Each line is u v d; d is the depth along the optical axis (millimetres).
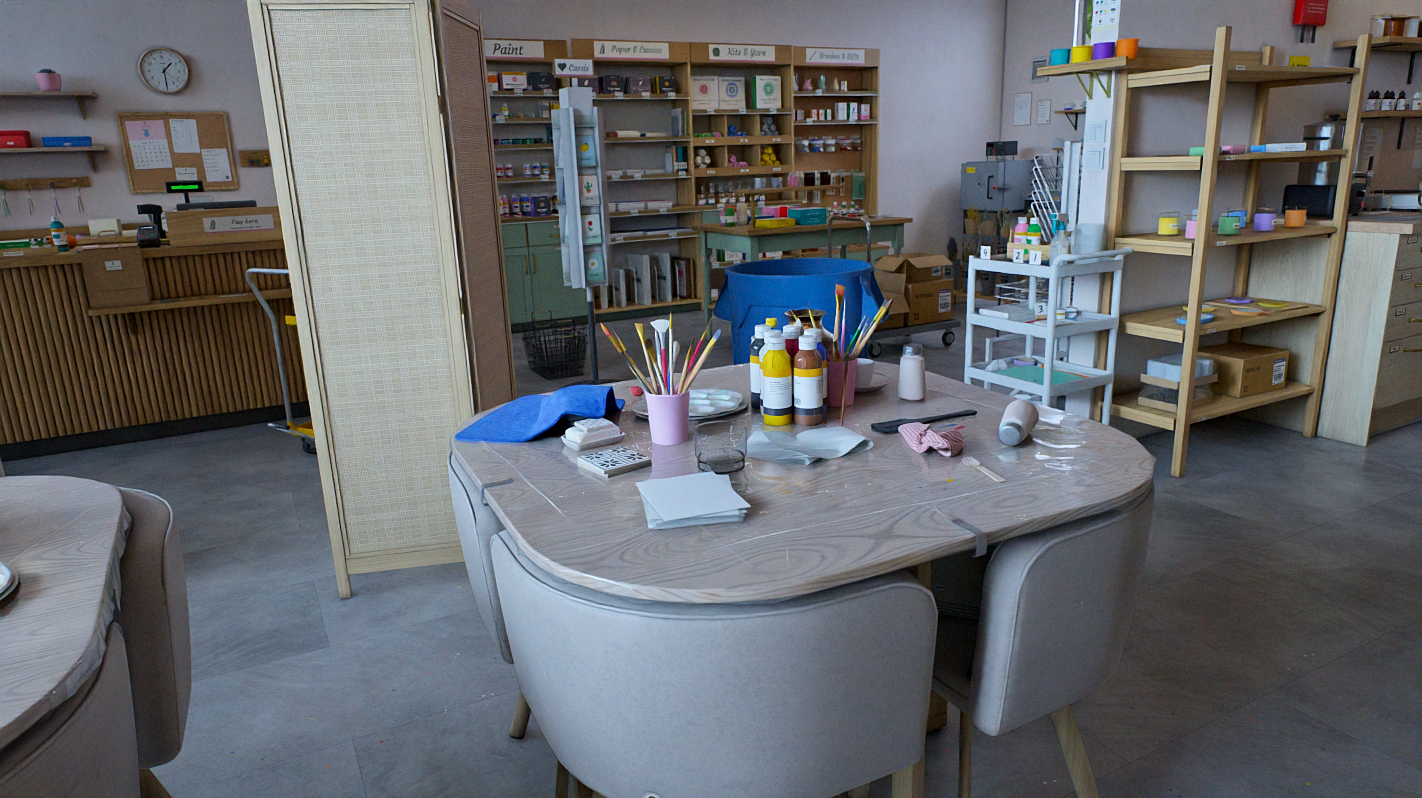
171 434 4414
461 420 2609
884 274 5740
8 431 4065
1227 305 3725
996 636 1251
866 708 1153
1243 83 3703
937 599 1501
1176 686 2091
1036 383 3372
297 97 2326
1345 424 3702
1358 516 2986
